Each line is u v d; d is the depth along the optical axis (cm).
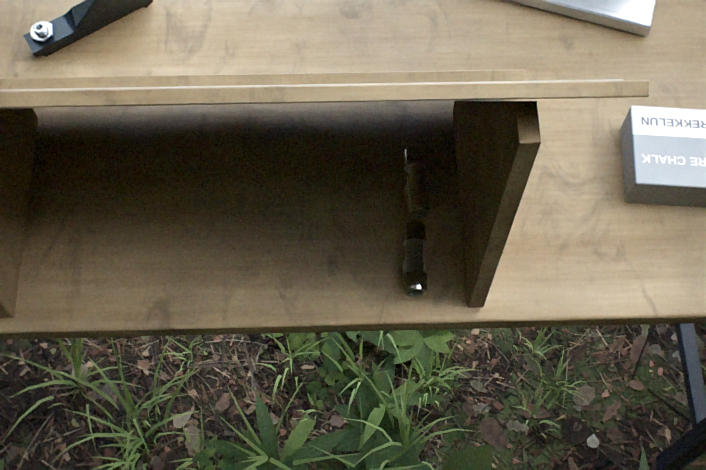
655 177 73.8
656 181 73.7
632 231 75.5
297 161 77.5
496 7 84.0
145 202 75.8
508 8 83.9
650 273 74.1
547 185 77.0
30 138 76.4
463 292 73.2
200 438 144.4
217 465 142.9
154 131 78.4
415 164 73.9
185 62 81.1
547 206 76.3
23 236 74.2
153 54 81.4
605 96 47.6
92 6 78.3
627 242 75.1
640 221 75.9
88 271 73.4
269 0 83.8
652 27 83.4
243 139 78.2
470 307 72.6
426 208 72.4
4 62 80.8
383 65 81.3
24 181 74.7
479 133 65.2
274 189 76.5
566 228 75.5
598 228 75.6
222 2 83.7
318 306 72.6
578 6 82.4
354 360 149.3
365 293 73.0
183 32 82.3
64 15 80.7
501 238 61.9
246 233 74.9
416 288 69.6
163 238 74.6
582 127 79.2
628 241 75.2
